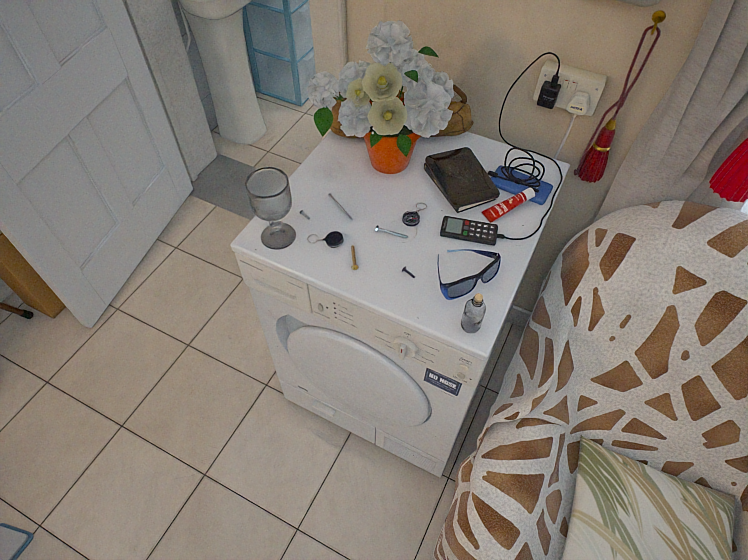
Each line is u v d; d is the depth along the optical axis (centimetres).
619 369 118.7
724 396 111.3
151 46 199.2
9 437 176.4
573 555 111.5
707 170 112.6
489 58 129.6
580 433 130.4
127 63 184.8
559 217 156.0
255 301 133.5
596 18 111.8
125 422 179.9
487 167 128.9
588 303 115.4
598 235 119.4
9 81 144.8
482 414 182.2
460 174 123.3
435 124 111.8
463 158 126.7
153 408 182.8
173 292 212.0
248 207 239.6
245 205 240.3
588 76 119.2
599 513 115.8
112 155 190.6
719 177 104.6
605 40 114.1
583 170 133.7
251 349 196.8
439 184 121.8
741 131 102.6
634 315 111.5
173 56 210.8
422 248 113.5
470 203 118.1
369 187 124.5
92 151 179.1
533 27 119.2
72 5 158.5
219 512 162.9
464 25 126.4
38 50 149.8
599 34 113.8
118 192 196.7
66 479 168.5
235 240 114.5
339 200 121.9
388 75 107.5
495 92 135.7
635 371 117.5
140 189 210.7
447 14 126.4
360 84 109.4
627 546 111.9
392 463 172.1
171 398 185.0
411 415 136.1
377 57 105.0
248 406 183.4
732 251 103.0
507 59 127.6
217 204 241.0
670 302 107.7
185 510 163.1
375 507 164.0
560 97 124.3
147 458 172.6
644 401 120.6
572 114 124.3
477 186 121.0
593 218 150.4
